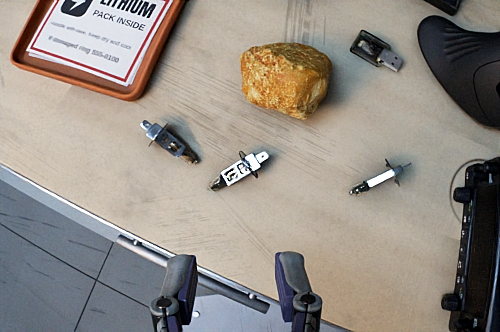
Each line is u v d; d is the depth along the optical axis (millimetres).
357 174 328
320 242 323
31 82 352
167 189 334
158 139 327
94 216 335
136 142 340
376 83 336
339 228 324
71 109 347
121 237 428
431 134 329
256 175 324
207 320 1160
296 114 294
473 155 325
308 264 321
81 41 346
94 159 340
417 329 310
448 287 313
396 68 329
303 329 150
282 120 336
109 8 349
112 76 342
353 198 326
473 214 301
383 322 312
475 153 325
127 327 1182
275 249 324
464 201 309
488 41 283
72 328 1188
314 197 327
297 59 285
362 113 334
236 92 341
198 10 352
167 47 349
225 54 345
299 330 149
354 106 335
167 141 326
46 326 1192
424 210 321
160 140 326
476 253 287
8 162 344
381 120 332
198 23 350
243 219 328
